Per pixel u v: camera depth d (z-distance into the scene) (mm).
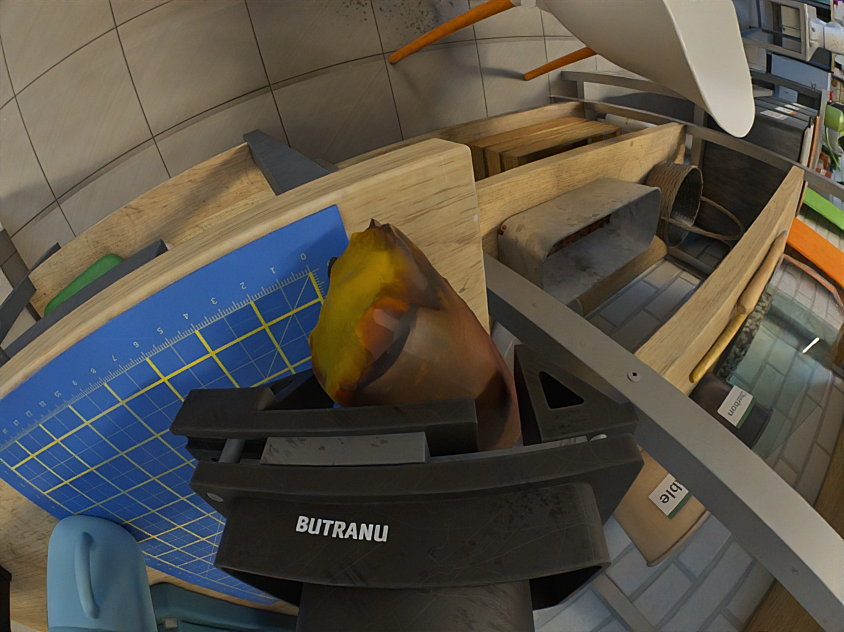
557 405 118
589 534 52
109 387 111
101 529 123
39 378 90
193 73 592
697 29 481
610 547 449
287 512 66
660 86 747
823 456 365
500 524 58
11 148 403
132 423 123
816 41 692
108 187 610
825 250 700
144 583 124
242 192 628
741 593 283
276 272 128
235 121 704
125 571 115
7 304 356
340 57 736
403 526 61
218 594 239
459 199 154
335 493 65
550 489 62
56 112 444
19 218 489
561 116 971
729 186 727
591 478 62
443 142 153
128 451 127
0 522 91
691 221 761
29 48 312
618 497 69
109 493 130
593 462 61
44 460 101
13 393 83
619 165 634
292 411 86
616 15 314
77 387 102
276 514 66
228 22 564
